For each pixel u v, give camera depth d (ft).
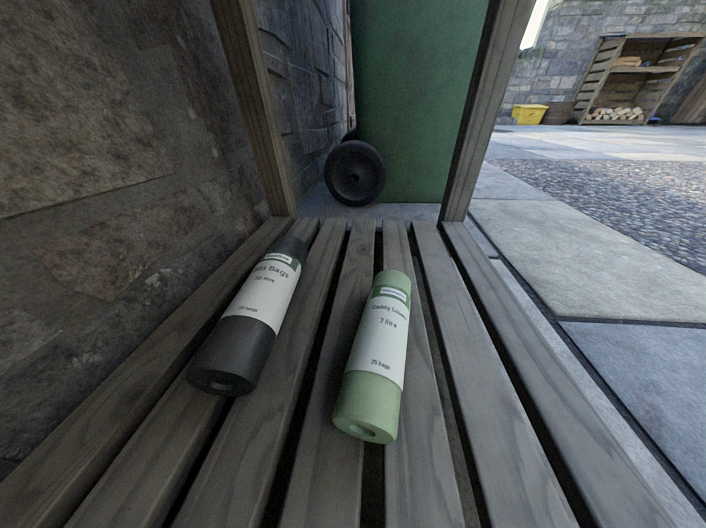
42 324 0.596
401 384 0.502
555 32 11.576
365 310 0.667
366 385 0.459
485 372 0.624
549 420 0.528
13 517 0.403
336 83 4.166
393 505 0.415
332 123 4.035
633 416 0.764
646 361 0.913
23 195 0.546
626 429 0.725
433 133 1.973
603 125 12.714
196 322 0.768
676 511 0.578
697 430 0.718
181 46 0.968
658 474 0.636
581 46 11.829
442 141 2.014
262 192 1.705
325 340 0.709
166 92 0.913
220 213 1.238
